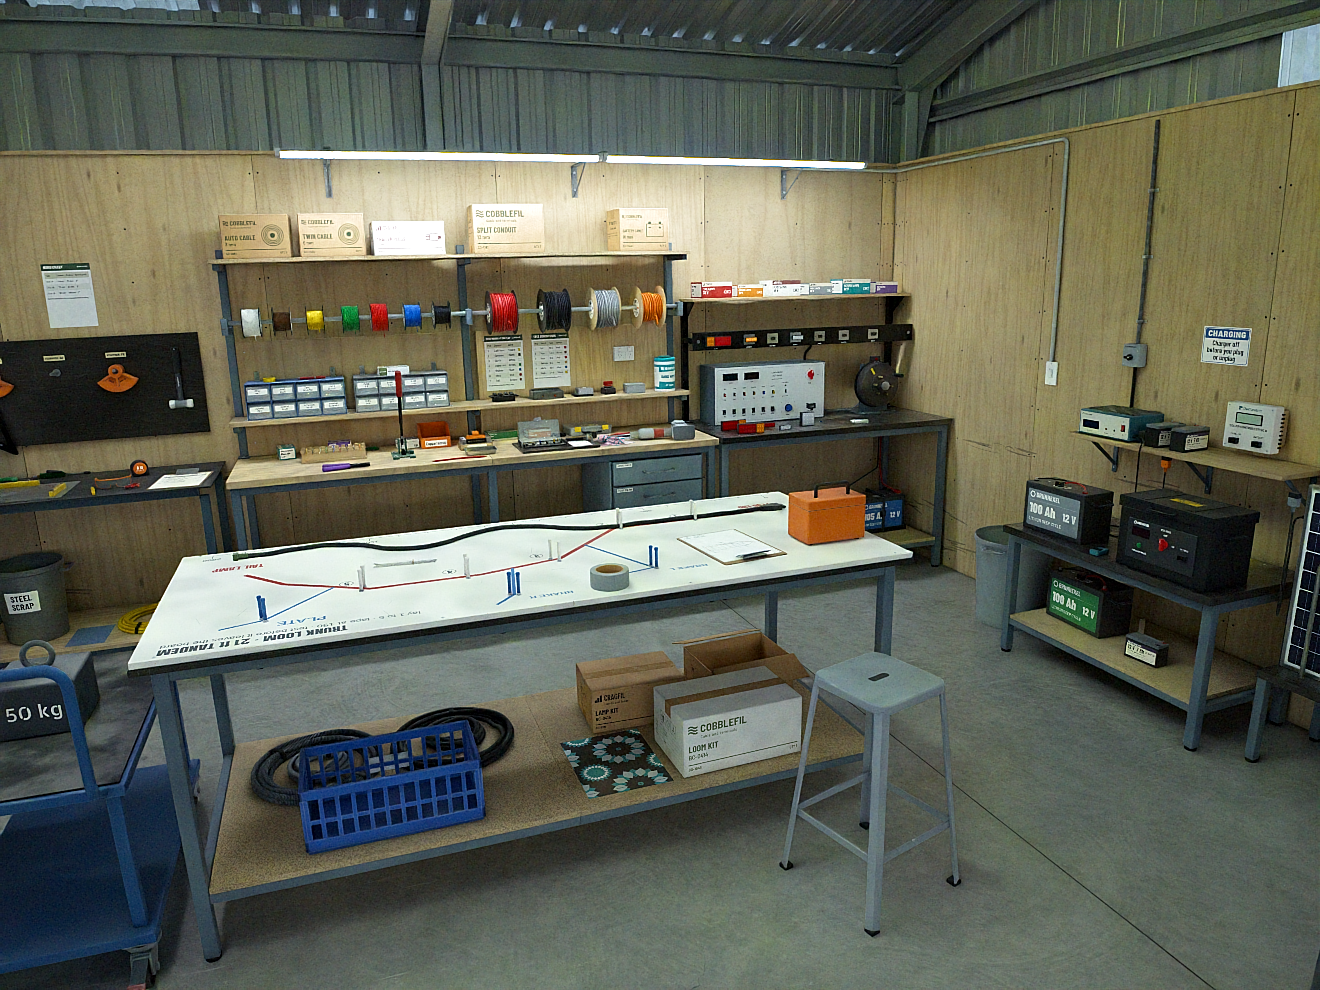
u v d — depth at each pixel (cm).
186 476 410.4
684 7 473.8
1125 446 370.0
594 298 465.7
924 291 527.9
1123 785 301.7
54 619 400.3
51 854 250.0
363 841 244.2
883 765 230.8
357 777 273.6
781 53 530.1
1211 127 343.9
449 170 454.2
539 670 406.6
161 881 238.4
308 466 418.3
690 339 499.1
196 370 432.9
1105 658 357.9
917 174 522.0
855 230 540.0
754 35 512.2
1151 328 381.5
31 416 412.6
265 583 258.9
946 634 435.2
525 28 476.2
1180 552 315.8
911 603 477.6
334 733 300.2
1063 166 415.1
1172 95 386.6
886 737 230.1
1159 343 378.4
